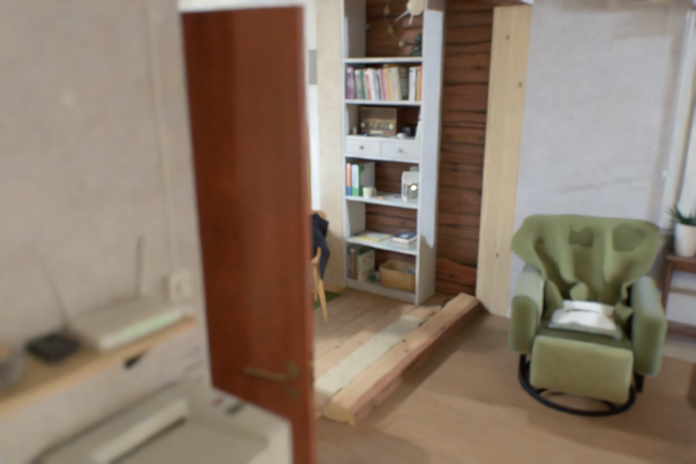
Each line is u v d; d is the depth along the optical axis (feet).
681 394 9.770
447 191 13.491
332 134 13.785
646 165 10.529
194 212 4.654
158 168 4.290
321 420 9.115
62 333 3.584
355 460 8.169
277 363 5.224
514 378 10.319
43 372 3.306
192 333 4.842
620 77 10.434
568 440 8.576
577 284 10.183
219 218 5.045
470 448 8.411
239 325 5.282
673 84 9.983
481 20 12.073
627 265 10.171
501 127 11.935
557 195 11.598
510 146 11.920
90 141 3.799
